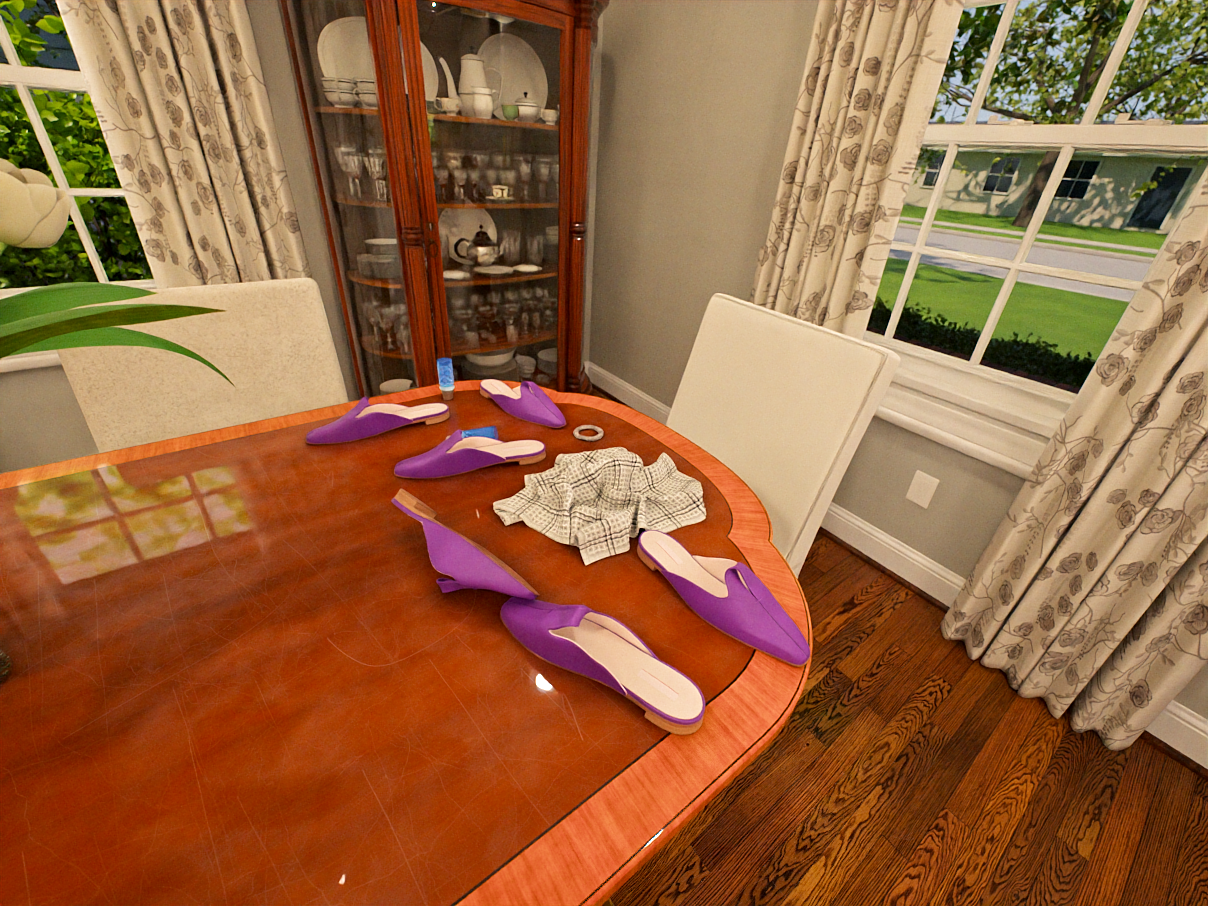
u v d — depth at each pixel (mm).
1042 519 1283
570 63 1840
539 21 1693
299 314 1151
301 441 940
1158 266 1016
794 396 1045
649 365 2584
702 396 1245
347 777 453
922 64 1225
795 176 1586
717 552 739
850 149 1417
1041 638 1308
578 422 1067
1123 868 1048
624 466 817
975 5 1305
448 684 536
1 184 373
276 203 1730
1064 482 1228
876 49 1307
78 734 472
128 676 524
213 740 474
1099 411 1130
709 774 472
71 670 526
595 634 591
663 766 476
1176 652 1119
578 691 537
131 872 387
